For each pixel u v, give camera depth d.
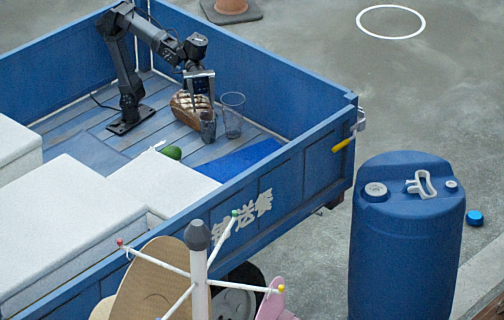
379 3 6.048
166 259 2.218
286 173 3.613
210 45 4.172
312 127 3.983
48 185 3.401
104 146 4.064
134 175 3.642
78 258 3.206
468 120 5.208
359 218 3.734
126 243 3.331
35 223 3.265
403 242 3.666
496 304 3.215
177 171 3.658
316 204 3.794
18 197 3.357
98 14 4.203
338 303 4.277
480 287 4.345
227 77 4.183
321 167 3.749
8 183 3.563
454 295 4.311
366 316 3.909
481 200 4.756
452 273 3.827
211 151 4.058
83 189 3.387
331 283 4.362
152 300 2.190
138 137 4.119
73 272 3.212
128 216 3.293
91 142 4.081
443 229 3.664
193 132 4.149
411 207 3.644
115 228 3.268
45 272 3.127
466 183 4.846
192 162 4.008
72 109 4.257
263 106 4.114
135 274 2.106
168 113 4.243
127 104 4.113
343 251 4.506
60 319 3.097
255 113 4.161
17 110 4.103
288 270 4.419
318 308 4.256
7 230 3.240
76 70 4.236
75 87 4.267
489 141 5.082
